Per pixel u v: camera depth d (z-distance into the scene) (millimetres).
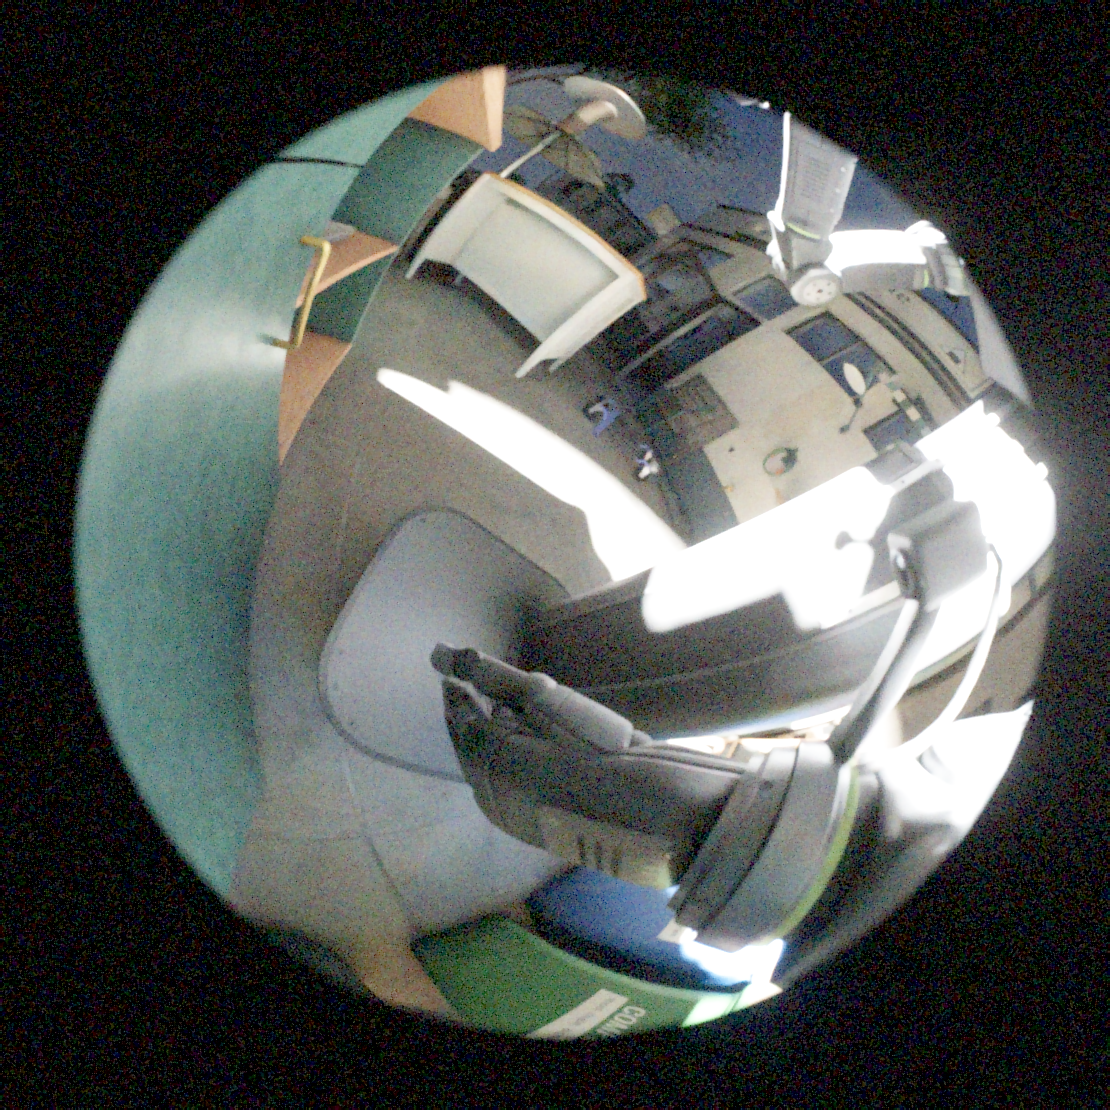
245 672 213
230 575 188
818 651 147
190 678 69
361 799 305
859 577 143
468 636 416
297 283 103
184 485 71
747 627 209
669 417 2662
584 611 390
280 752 237
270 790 174
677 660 245
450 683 107
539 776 57
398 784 378
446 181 200
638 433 2659
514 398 1284
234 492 174
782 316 1817
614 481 1726
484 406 1083
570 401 1798
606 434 2017
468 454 913
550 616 447
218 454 116
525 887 373
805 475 1810
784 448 1887
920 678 747
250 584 267
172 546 63
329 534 493
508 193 600
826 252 85
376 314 778
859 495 165
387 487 647
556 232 922
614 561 1329
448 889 271
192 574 96
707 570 277
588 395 2161
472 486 873
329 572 469
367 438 639
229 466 146
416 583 387
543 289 1217
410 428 764
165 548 54
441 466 808
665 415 2695
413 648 345
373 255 262
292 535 421
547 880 419
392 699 291
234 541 195
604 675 299
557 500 1188
